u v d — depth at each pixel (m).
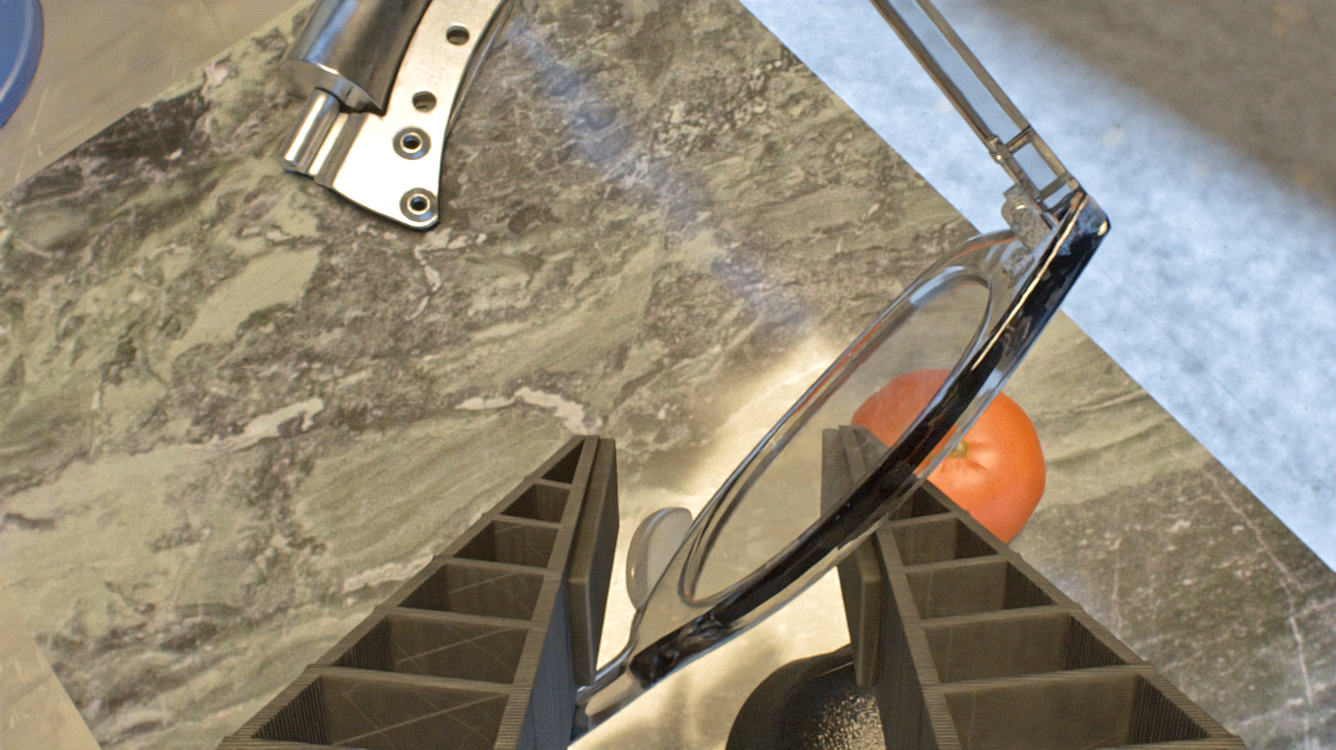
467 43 0.380
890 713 0.103
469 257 0.361
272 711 0.085
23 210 0.371
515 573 0.106
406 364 0.349
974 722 0.088
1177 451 0.334
